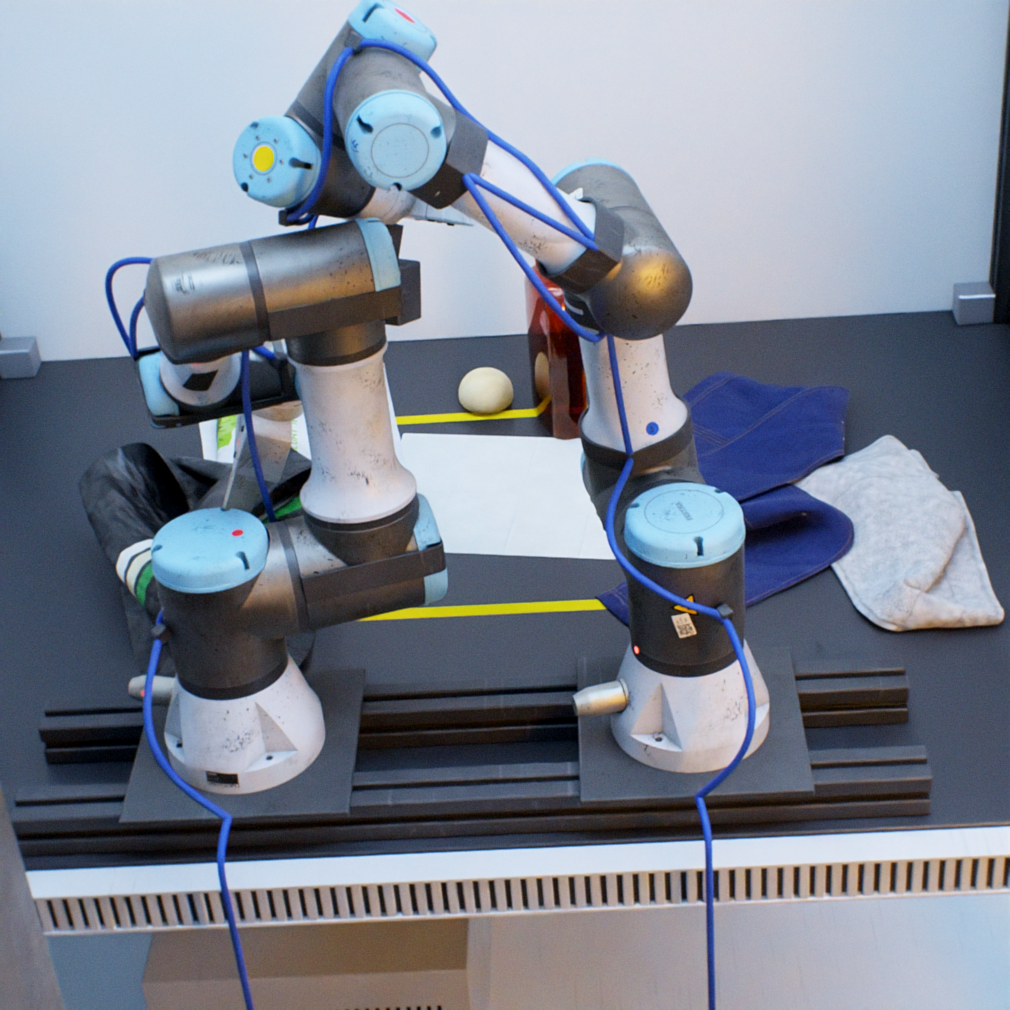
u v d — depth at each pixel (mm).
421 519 1500
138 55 2056
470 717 1620
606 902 1528
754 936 2175
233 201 2149
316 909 1532
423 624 1783
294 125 1346
